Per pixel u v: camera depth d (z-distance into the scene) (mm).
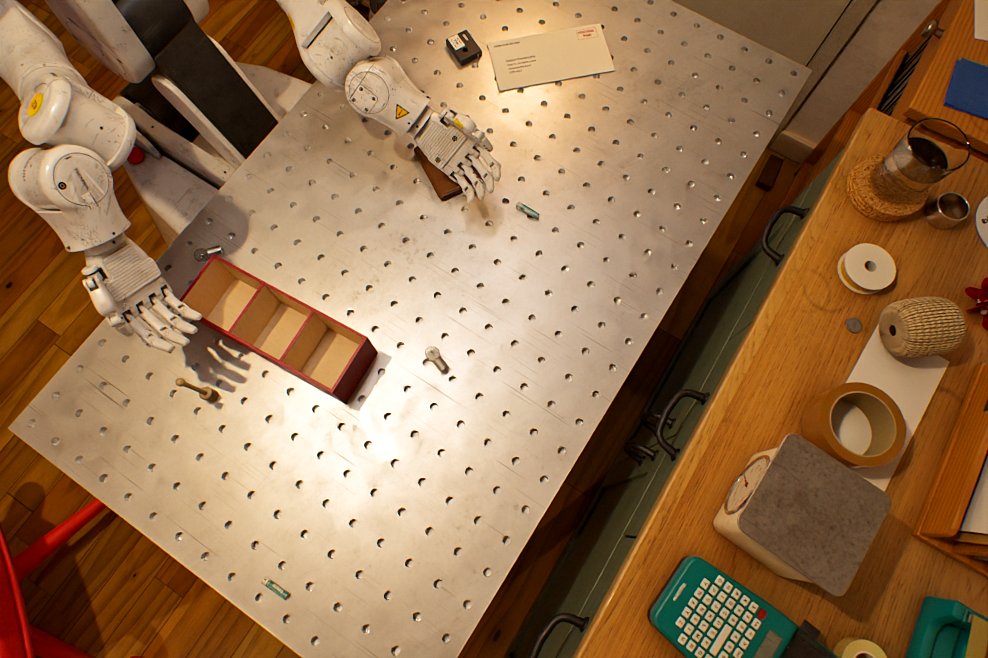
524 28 1176
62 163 697
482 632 1501
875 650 697
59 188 697
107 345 989
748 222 1831
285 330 991
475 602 875
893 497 765
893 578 737
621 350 985
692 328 1542
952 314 754
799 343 825
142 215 1840
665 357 1707
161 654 1487
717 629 690
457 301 1010
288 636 862
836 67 1567
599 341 990
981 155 971
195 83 1162
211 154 1512
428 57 1156
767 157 1897
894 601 730
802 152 1841
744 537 683
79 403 961
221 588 881
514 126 1111
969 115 955
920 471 775
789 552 639
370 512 911
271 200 1066
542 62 1149
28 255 1801
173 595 1526
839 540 642
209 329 996
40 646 1356
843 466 665
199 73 1162
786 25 1547
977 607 728
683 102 1126
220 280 983
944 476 756
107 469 930
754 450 783
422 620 868
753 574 739
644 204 1063
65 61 816
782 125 1798
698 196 1068
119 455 937
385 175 1081
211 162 1385
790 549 640
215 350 986
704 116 1117
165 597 1525
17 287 1771
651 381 1687
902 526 755
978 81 969
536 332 994
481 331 995
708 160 1089
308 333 931
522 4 1193
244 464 932
